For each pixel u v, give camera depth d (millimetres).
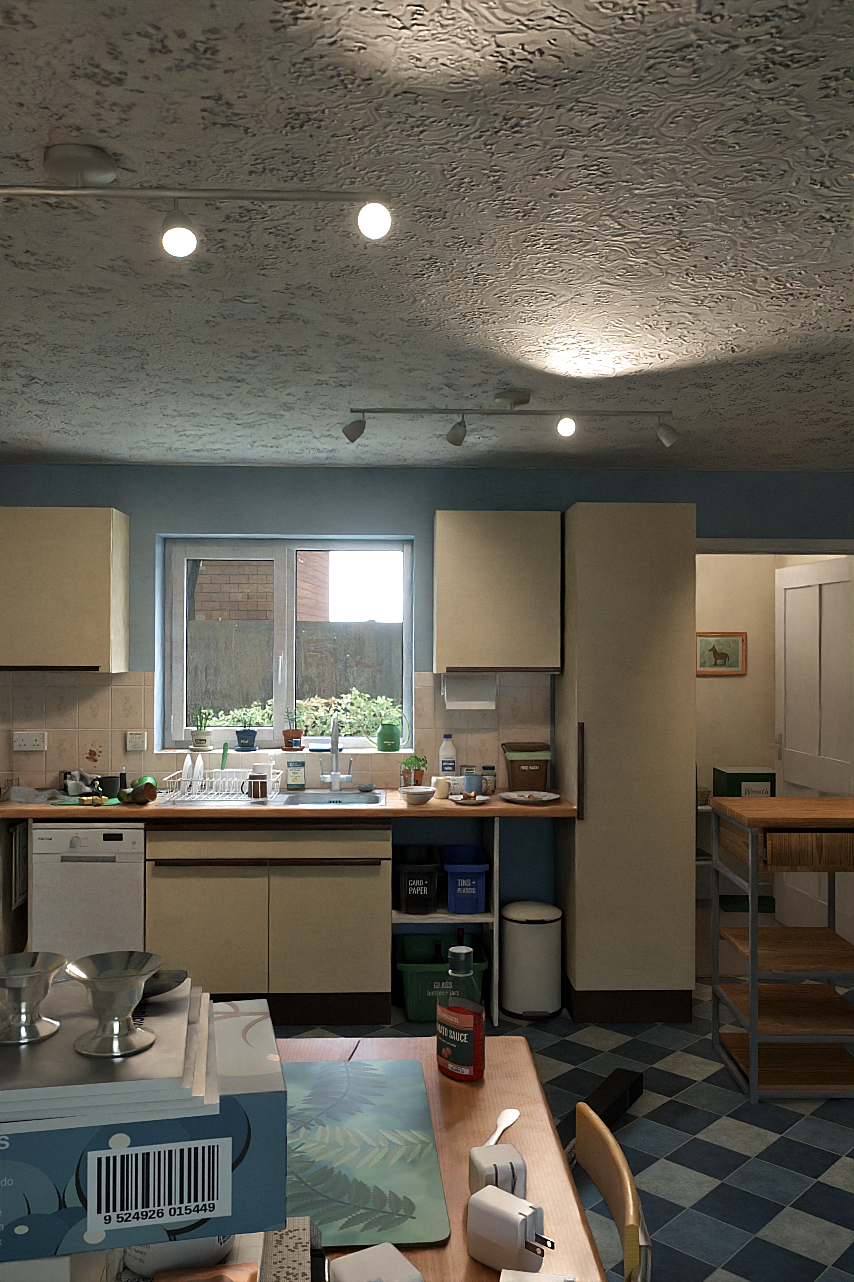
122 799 4313
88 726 4821
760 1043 3971
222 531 4856
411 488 4888
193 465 4847
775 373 3208
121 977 466
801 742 5733
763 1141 3316
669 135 1724
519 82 1564
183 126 1700
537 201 1980
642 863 4318
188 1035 477
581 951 4307
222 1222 443
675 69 1528
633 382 3322
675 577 4329
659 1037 4201
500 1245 1083
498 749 4888
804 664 5701
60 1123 412
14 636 4514
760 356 3023
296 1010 4314
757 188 1921
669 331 2788
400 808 4263
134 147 1772
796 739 5793
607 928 4311
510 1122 1430
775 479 4949
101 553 4529
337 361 3091
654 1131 3382
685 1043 4138
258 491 4863
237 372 3218
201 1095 423
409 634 5084
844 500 4960
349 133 1721
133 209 2022
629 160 1813
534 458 4656
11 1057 439
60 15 1402
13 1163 424
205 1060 459
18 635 4514
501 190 1933
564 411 3498
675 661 4327
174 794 4493
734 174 1865
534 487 4908
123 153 1793
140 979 444
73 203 1996
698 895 6524
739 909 6204
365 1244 1130
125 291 2489
